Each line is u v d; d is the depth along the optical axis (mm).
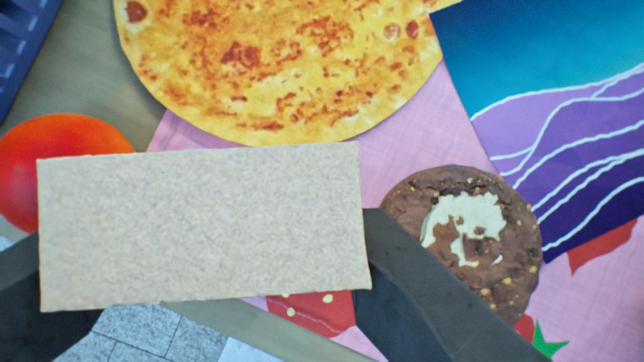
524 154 191
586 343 188
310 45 184
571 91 193
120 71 186
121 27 181
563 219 190
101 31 186
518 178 188
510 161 190
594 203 191
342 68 184
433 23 185
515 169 189
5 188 132
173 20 182
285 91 183
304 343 183
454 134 190
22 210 134
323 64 184
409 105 189
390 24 185
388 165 188
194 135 184
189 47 182
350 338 183
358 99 184
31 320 79
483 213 168
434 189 169
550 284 188
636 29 196
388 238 87
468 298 70
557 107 192
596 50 194
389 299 78
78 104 184
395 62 185
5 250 83
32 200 132
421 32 187
